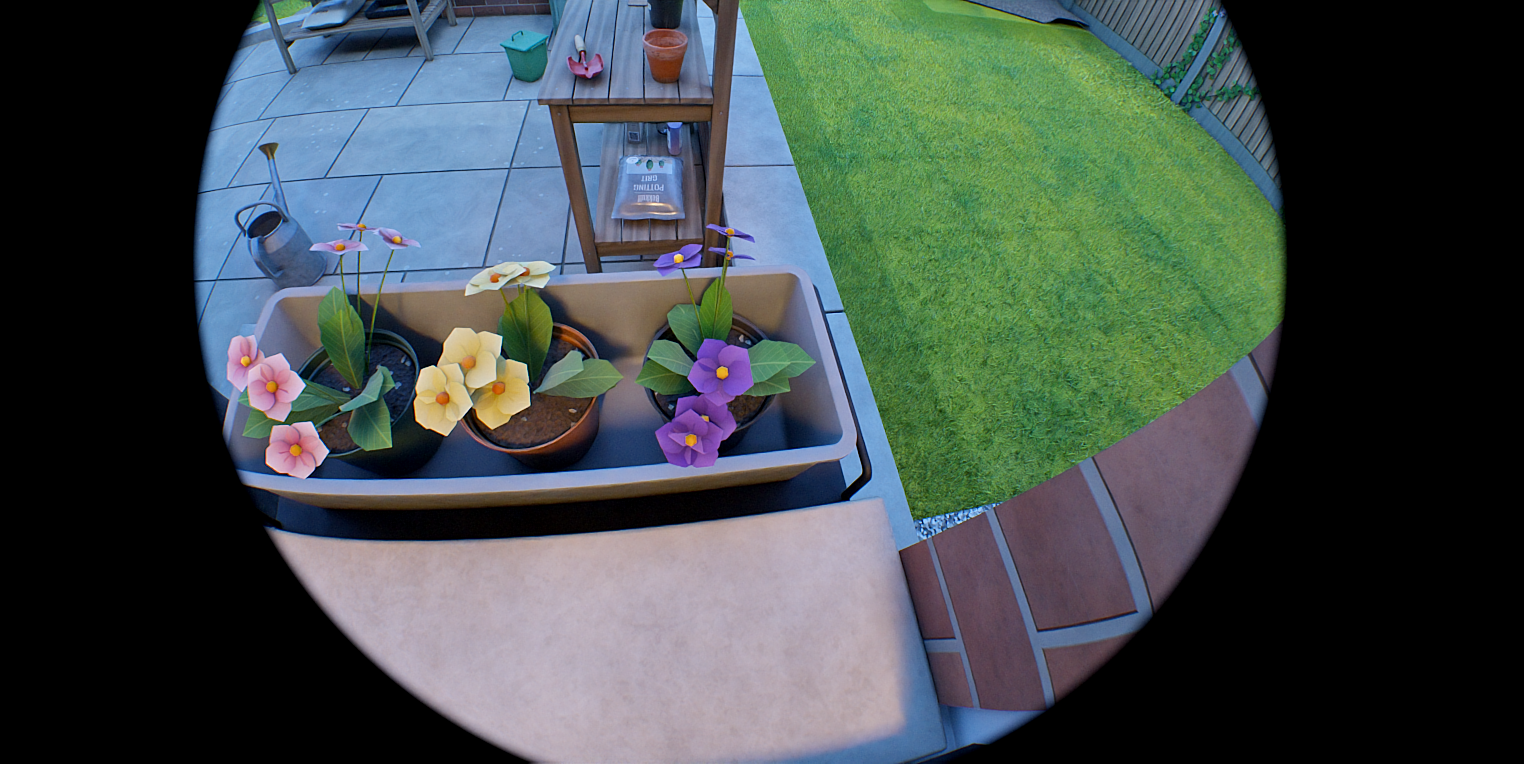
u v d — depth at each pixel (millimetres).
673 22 1369
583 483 278
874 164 2532
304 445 211
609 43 1297
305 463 210
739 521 320
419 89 2514
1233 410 109
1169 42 3719
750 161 1576
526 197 2020
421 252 1771
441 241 1817
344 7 2523
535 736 223
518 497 325
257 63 2671
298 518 325
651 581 290
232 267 1612
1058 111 3260
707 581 294
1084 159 2845
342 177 2010
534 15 3234
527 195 2029
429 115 2356
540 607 272
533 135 2310
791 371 334
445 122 2326
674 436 261
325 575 258
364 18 2610
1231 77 3145
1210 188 2880
